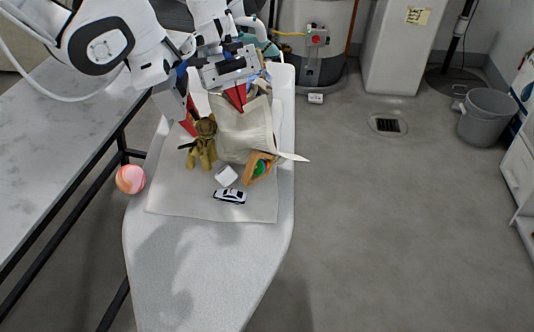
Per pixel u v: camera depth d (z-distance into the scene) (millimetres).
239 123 1082
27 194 1076
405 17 2737
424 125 2852
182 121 922
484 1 3141
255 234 1003
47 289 1850
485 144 2692
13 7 579
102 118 1311
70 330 1727
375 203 2320
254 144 1029
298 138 2681
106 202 2220
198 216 1031
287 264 2009
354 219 2230
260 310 1835
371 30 3082
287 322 1803
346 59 3429
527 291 1976
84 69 773
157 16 2609
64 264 1943
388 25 2777
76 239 2044
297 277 1962
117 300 1606
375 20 2972
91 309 1796
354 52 3454
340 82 3067
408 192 2394
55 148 1203
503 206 2357
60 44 776
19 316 1757
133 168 1041
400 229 2199
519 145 2343
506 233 2219
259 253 966
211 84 1041
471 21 3240
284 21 2854
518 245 2167
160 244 968
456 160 2614
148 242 970
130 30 793
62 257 1969
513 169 2379
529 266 2078
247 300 881
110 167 2108
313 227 2177
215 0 1007
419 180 2468
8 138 1222
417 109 2981
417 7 2693
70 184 1124
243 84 1078
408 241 2146
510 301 1934
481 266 2062
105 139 1250
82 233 2071
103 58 772
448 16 3226
